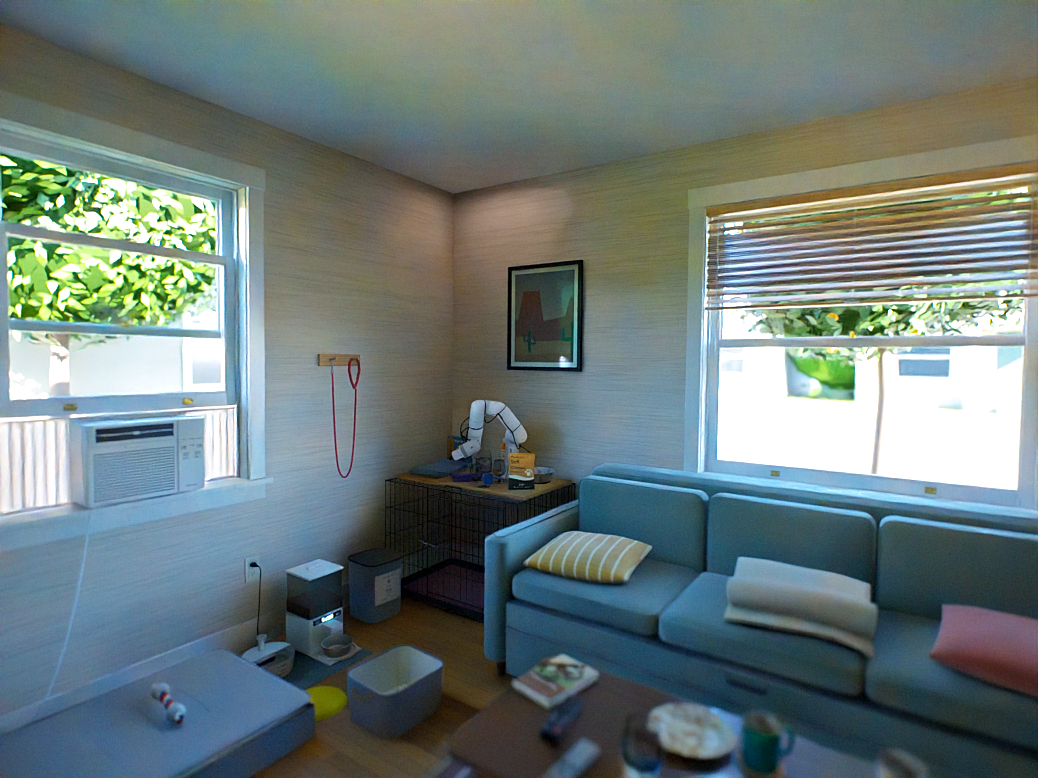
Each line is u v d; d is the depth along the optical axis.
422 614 2.995
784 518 2.270
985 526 2.028
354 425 3.032
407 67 2.114
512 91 2.293
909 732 1.569
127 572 2.212
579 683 1.574
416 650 2.311
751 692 1.800
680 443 2.916
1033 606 1.849
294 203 2.759
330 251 2.938
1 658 1.909
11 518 1.941
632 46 1.957
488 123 2.605
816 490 2.394
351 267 3.052
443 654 2.591
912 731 1.566
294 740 1.943
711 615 1.962
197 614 2.438
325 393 2.940
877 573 2.120
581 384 3.225
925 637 1.811
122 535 2.194
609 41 1.928
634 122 2.577
